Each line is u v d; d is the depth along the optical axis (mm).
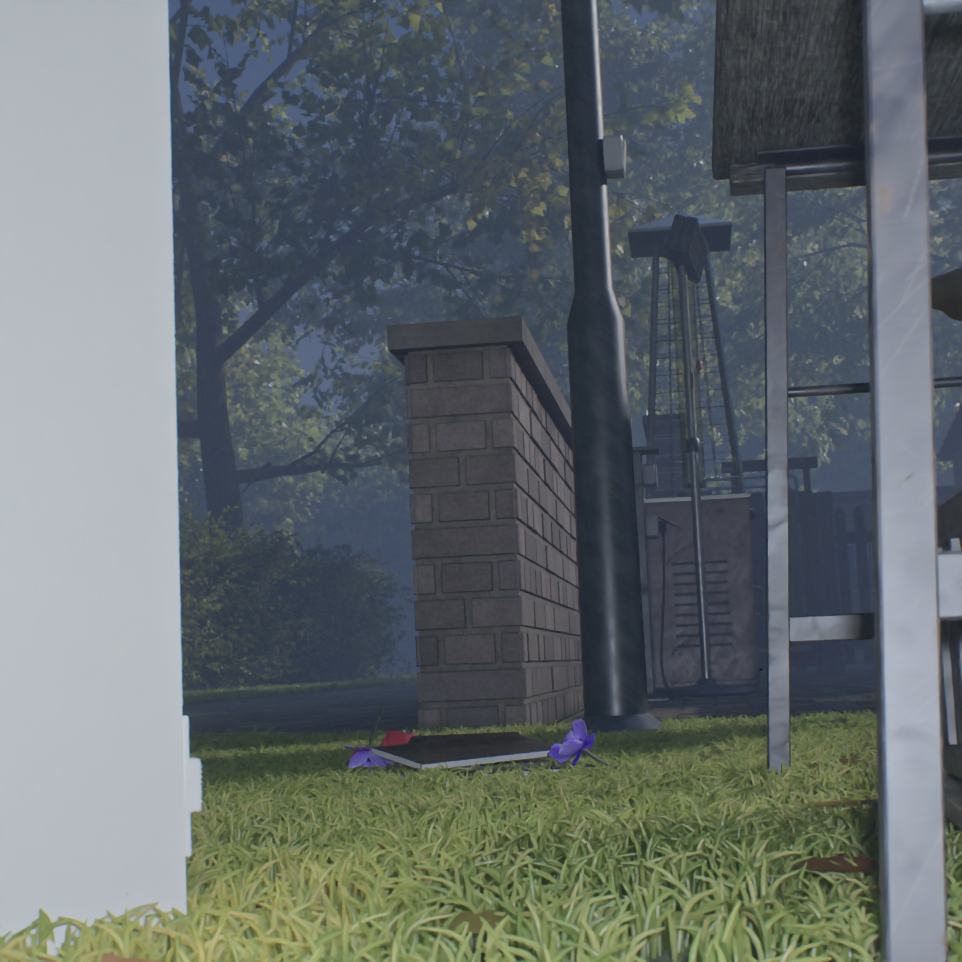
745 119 1718
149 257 967
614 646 3141
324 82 20823
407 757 2205
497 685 3425
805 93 1646
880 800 685
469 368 3516
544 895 890
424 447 3509
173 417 960
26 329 929
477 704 3434
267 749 3081
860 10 1438
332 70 19478
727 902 924
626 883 931
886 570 686
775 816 1348
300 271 20561
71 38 963
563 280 21543
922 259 705
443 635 3461
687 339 6632
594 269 3256
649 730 2945
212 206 22488
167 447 956
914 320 701
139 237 966
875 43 723
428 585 3472
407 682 16482
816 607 10894
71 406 935
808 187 1900
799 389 1814
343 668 18488
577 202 3284
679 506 7004
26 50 950
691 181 33583
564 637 4572
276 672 15489
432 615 3462
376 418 24945
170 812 929
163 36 989
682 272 6666
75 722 913
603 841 1175
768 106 1680
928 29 1490
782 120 1726
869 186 721
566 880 917
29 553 914
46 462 924
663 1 25939
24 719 901
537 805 1454
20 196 938
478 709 3427
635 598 3174
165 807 928
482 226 21098
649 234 7218
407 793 1804
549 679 3994
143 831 921
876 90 720
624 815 1358
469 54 40681
